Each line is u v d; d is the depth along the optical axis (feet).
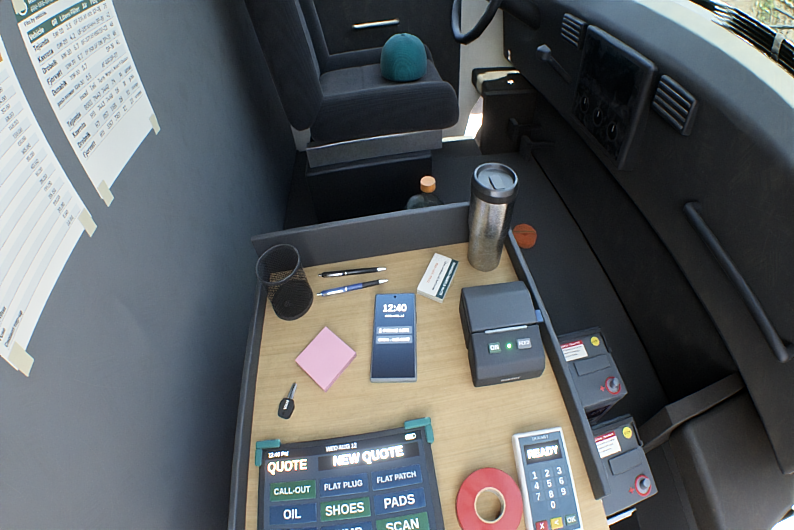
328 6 4.195
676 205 2.006
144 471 1.300
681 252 2.035
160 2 1.665
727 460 1.450
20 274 0.783
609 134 2.475
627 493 1.728
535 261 3.687
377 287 2.087
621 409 2.586
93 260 1.189
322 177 3.707
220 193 2.593
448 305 1.967
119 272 1.362
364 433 1.516
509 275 2.065
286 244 1.910
